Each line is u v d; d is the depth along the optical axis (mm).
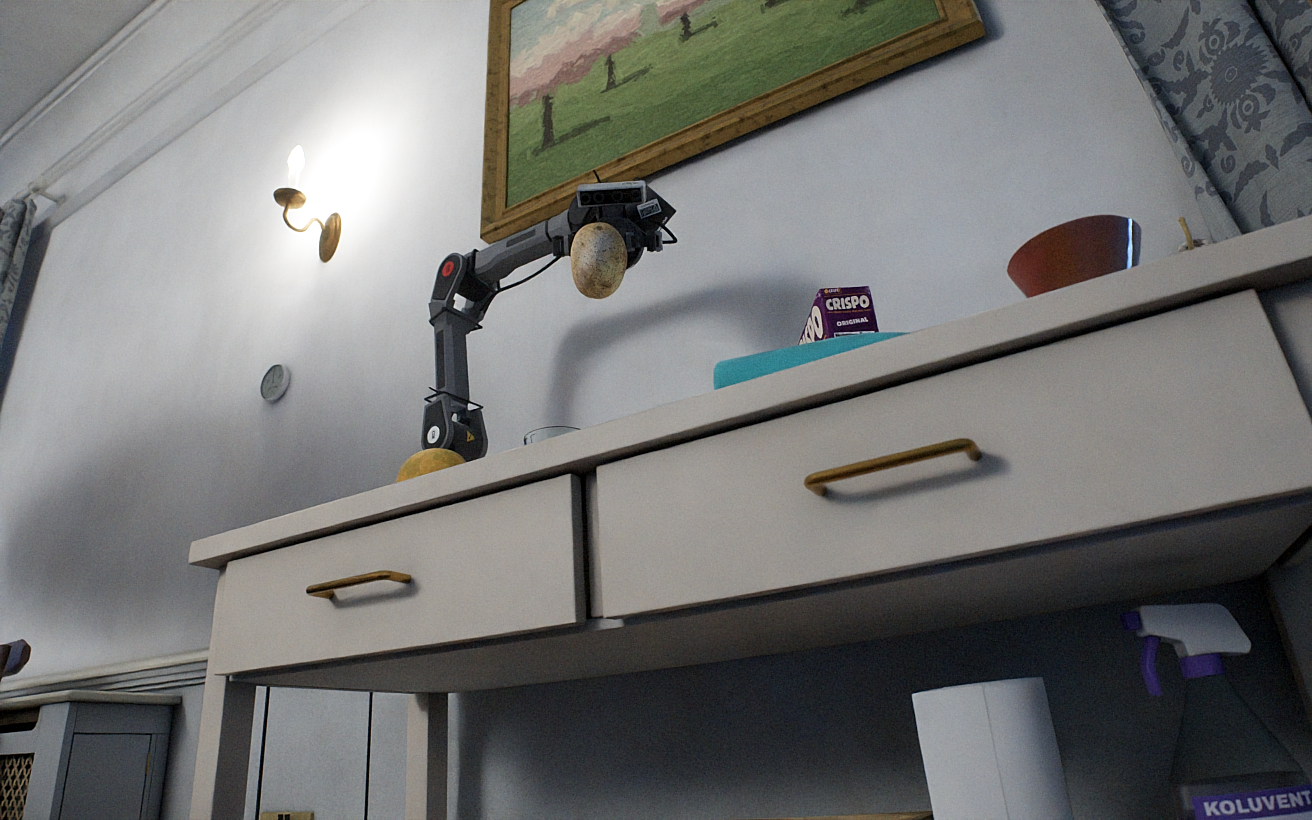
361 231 1922
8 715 1663
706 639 833
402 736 1348
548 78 1713
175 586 1837
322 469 1694
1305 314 518
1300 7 849
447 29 2046
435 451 947
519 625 735
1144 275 548
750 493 663
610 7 1692
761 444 673
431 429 1199
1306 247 500
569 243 951
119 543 2033
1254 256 515
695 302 1343
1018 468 564
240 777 931
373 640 820
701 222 1395
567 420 1397
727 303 1310
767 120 1370
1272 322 527
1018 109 1163
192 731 1635
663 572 679
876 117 1285
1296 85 849
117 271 2625
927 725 675
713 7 1530
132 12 2856
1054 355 576
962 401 600
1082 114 1109
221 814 898
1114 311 552
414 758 1202
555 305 1504
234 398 1968
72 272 2848
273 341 1961
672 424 706
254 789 1485
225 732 931
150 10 2833
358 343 1776
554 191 1572
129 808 1551
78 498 2236
